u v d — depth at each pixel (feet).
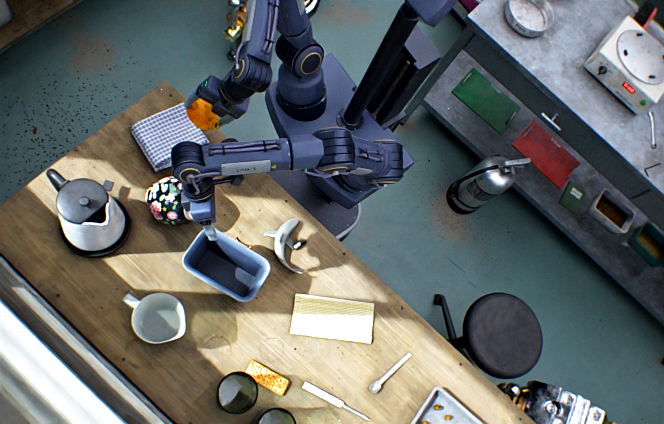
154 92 5.549
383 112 5.656
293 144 3.822
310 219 5.543
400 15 4.111
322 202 7.953
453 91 9.299
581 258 9.775
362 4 10.330
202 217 3.971
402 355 5.340
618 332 9.488
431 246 9.096
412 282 8.804
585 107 7.058
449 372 5.407
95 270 4.874
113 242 4.854
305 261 5.389
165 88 5.593
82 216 4.292
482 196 8.642
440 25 10.654
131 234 5.051
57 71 8.411
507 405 5.452
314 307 5.233
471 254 9.239
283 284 5.261
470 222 9.432
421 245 9.055
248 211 5.403
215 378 4.844
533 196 9.055
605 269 9.091
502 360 6.793
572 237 9.081
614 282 9.794
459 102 9.282
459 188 9.001
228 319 5.030
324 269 5.413
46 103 8.211
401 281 8.761
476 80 9.499
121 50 8.792
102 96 8.470
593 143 7.207
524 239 9.599
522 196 9.876
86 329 4.704
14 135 7.941
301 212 5.542
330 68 5.854
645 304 9.025
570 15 7.528
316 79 5.293
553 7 7.491
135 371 4.699
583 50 7.376
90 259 4.892
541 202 9.058
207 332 4.948
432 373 5.360
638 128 7.184
